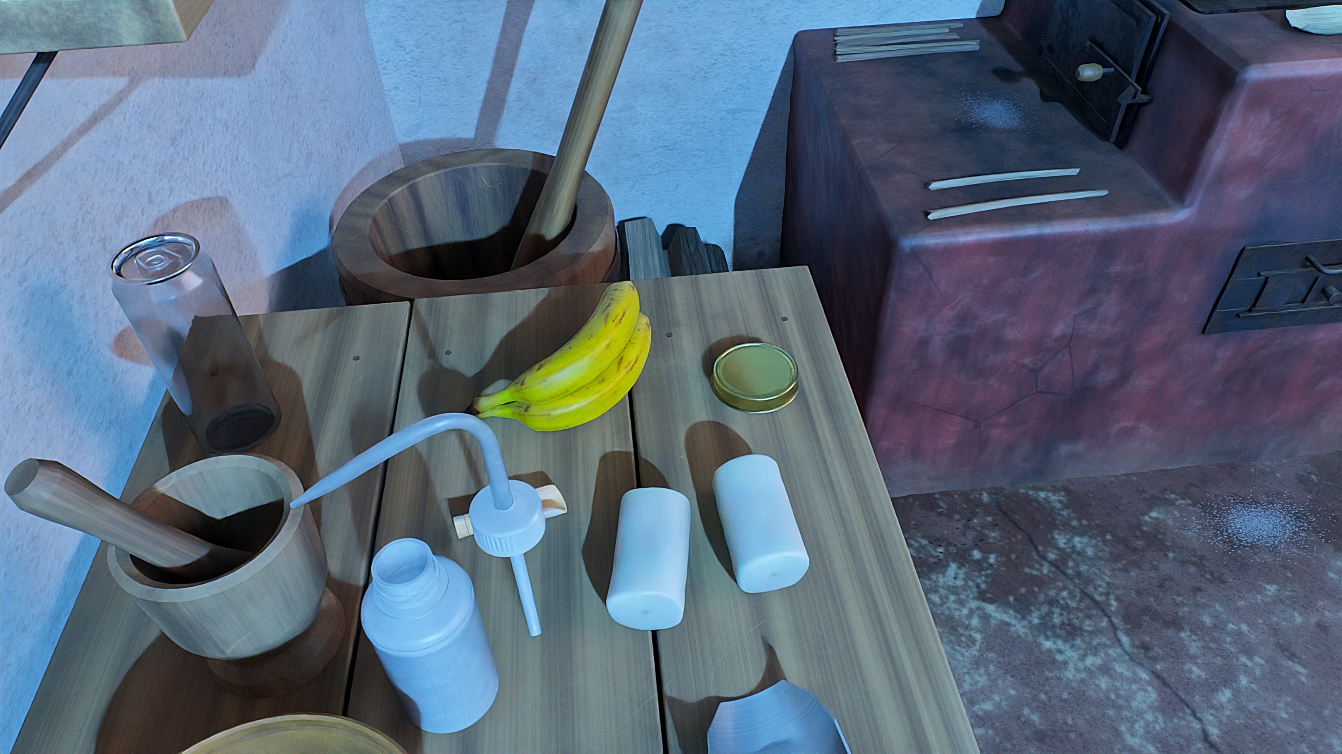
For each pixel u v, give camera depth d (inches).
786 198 80.66
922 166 56.23
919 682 22.45
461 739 21.72
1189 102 50.42
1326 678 55.68
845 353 64.80
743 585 23.95
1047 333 56.98
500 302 33.72
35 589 24.62
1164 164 53.27
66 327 27.08
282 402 30.20
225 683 22.41
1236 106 47.35
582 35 69.88
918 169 55.99
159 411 30.05
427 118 73.14
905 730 21.58
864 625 23.63
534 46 70.07
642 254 75.94
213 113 38.86
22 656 23.87
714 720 21.43
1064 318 56.43
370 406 29.95
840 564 25.00
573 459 28.03
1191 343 59.11
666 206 81.07
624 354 29.32
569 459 28.04
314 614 22.26
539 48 70.22
